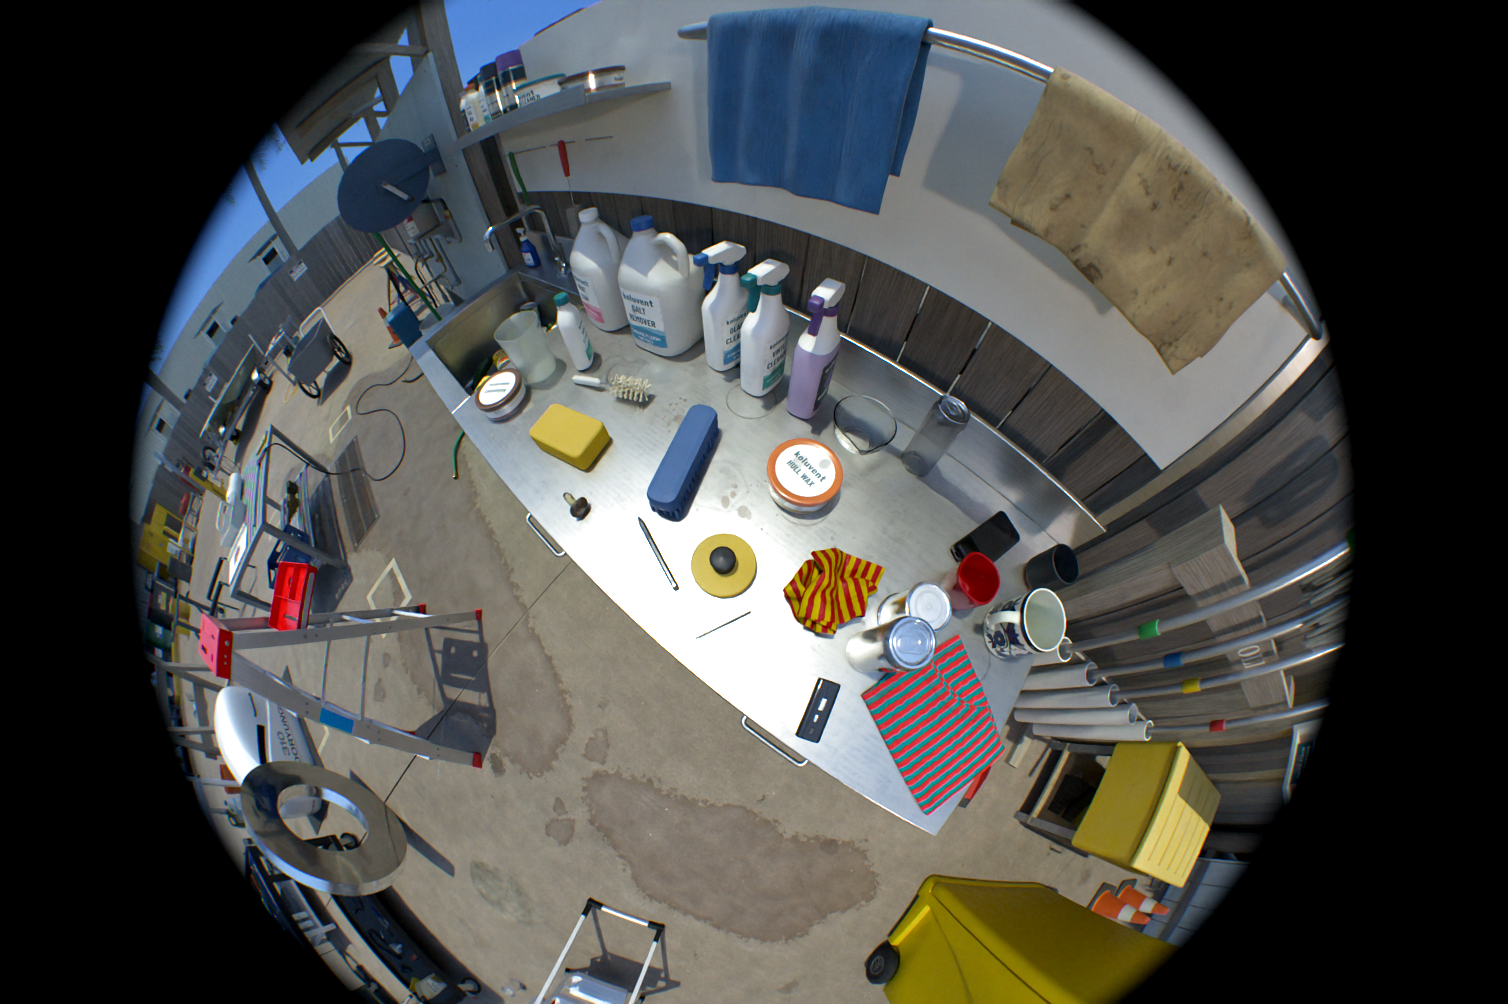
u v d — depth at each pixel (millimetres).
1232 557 209
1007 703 473
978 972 339
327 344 1959
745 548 570
